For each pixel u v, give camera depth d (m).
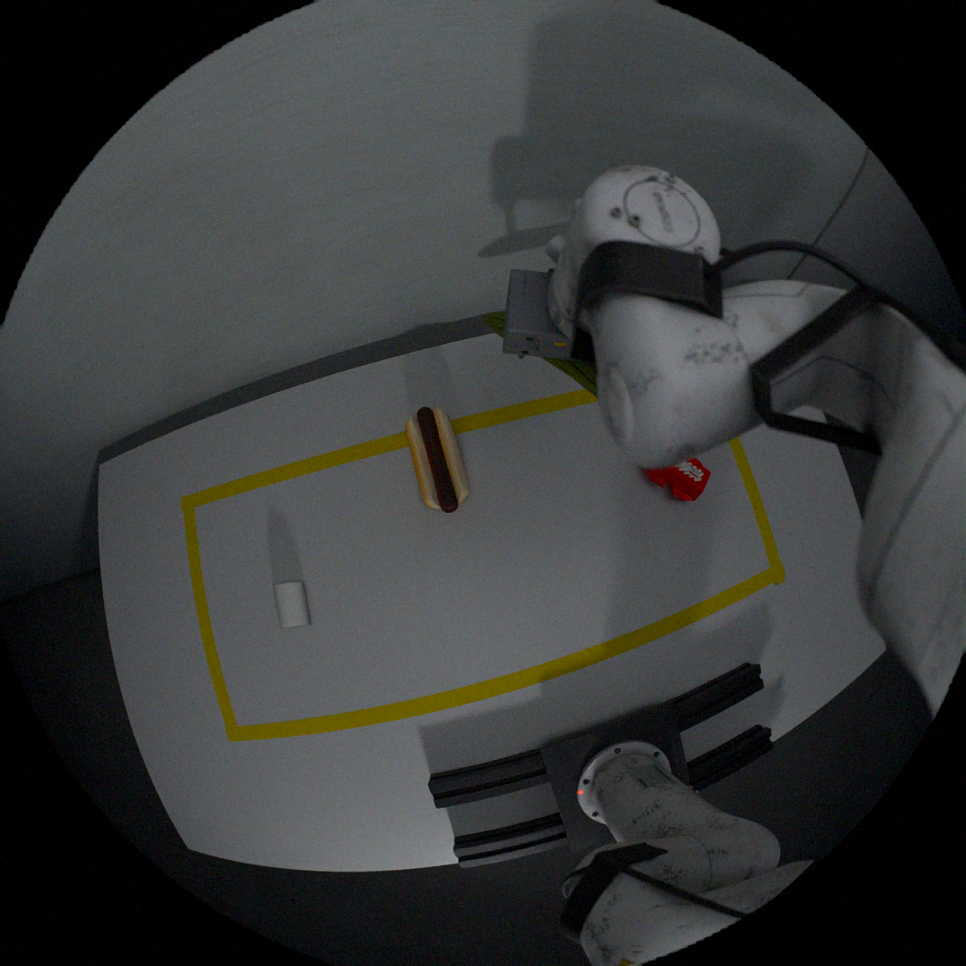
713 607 0.556
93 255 0.286
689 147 0.414
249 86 0.215
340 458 0.613
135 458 0.611
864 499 1.344
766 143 0.388
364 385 0.647
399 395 0.642
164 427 0.672
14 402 0.359
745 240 0.629
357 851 0.446
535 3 0.192
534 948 0.836
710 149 0.415
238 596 0.553
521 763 0.463
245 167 0.310
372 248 0.495
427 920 0.898
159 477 0.602
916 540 0.058
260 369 0.644
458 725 0.513
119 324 0.410
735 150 0.413
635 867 0.177
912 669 0.059
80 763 0.907
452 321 0.699
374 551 0.577
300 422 0.629
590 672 0.534
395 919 0.892
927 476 0.056
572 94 0.328
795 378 0.171
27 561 0.880
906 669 1.111
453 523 0.589
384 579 0.567
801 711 0.502
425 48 0.243
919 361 0.068
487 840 0.434
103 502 0.587
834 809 0.934
